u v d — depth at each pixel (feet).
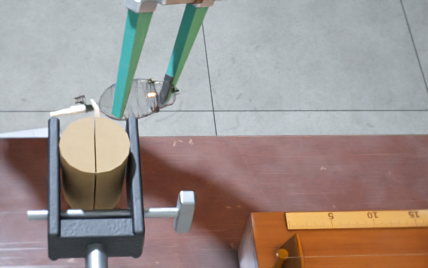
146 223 3.709
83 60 7.882
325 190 3.919
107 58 7.930
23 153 3.827
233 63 8.086
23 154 3.824
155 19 8.270
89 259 1.046
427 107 8.081
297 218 3.399
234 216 3.783
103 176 1.076
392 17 8.679
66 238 1.042
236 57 8.132
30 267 3.529
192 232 3.712
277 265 3.198
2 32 7.944
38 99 7.576
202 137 3.997
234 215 3.786
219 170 3.907
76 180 1.088
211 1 2.772
